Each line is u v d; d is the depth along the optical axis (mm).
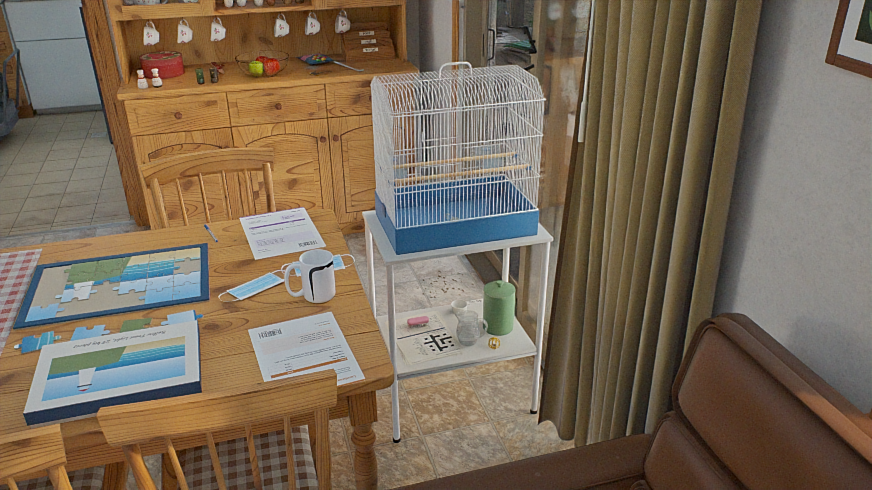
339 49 3811
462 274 3496
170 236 2223
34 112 5649
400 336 2542
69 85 5576
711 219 1526
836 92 1276
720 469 1291
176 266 2044
